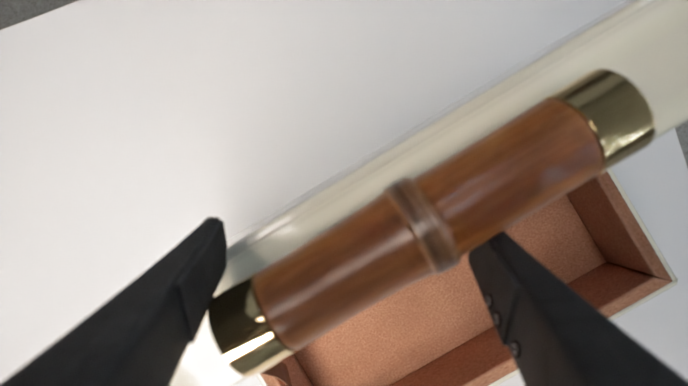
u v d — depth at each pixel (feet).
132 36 0.994
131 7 0.992
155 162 1.003
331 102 0.982
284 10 0.978
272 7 0.979
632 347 0.222
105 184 1.010
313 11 0.975
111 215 1.012
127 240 1.013
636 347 0.222
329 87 0.980
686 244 0.962
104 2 0.994
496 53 0.963
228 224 1.002
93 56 1.000
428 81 0.971
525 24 0.958
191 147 0.999
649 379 0.202
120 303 0.260
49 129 1.011
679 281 0.965
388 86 0.975
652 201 0.961
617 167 0.961
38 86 1.008
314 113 0.984
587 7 0.951
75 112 1.007
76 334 0.234
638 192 0.962
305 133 0.987
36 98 1.009
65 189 1.015
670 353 0.972
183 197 1.004
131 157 1.005
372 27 0.971
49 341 1.030
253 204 0.998
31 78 1.008
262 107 0.988
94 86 1.002
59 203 1.016
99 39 0.998
